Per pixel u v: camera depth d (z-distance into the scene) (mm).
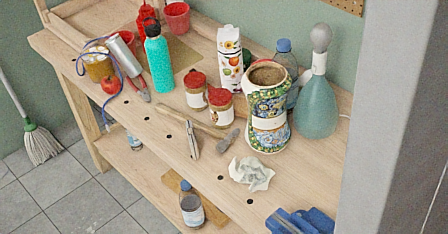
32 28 2436
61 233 2304
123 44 1662
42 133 2615
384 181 317
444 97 298
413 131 292
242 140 1463
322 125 1393
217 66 1736
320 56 1275
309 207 1269
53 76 2659
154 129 1530
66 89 2141
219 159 1416
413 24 235
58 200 2451
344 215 378
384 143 297
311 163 1376
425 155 337
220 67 1562
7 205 2453
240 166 1333
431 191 405
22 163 2655
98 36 1802
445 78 281
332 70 1593
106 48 1701
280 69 1297
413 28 236
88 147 2454
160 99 1632
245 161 1329
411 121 280
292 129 1479
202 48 1823
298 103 1406
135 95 1658
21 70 2508
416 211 406
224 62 1528
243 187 1335
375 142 303
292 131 1473
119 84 1651
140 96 1652
